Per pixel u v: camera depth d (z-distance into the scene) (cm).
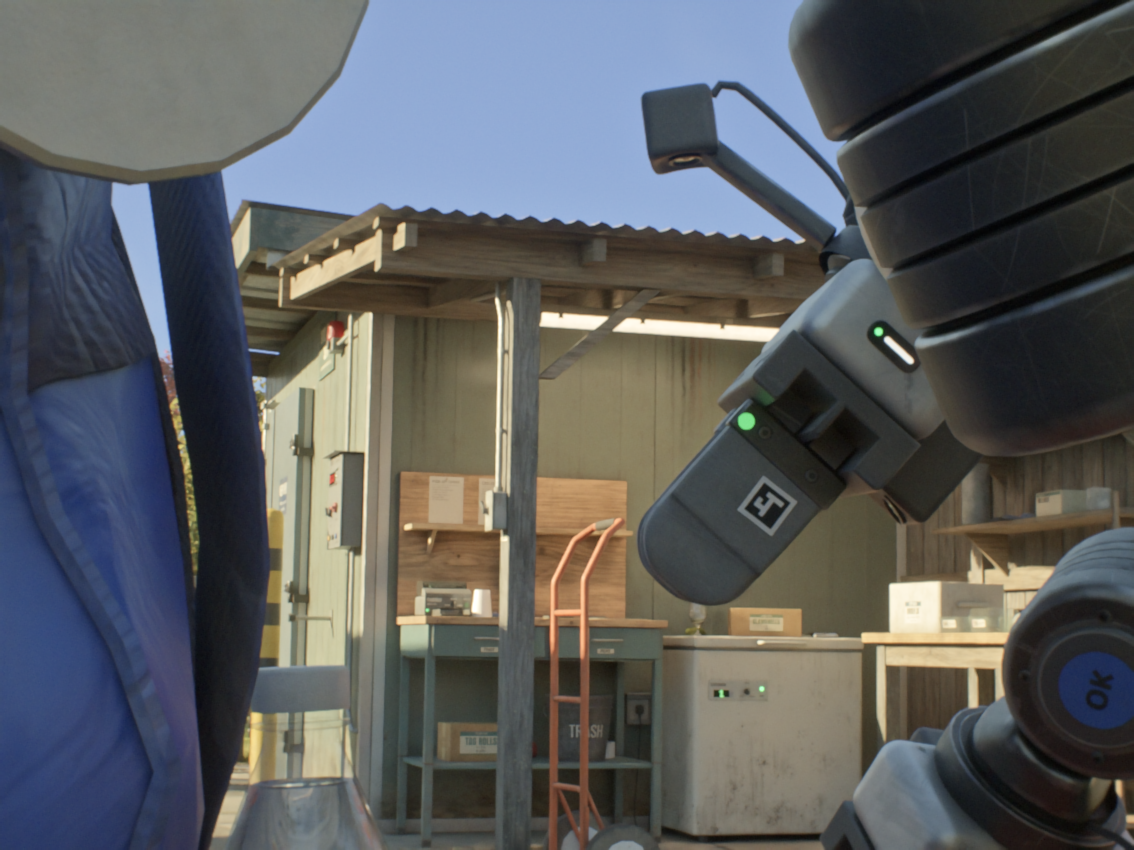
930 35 27.6
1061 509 679.6
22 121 17.5
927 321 30.3
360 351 820.1
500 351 573.9
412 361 799.7
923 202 28.9
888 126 28.9
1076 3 26.5
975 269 28.5
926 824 62.6
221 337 28.6
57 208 22.8
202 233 29.3
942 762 64.6
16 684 20.5
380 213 560.0
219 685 29.2
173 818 21.9
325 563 884.8
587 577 578.5
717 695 758.3
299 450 932.6
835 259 60.3
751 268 598.4
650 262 588.3
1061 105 26.8
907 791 63.9
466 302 805.0
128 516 23.4
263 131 18.9
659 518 58.2
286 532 958.0
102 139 17.9
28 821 20.3
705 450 58.7
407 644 767.1
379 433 792.1
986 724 63.8
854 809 66.9
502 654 564.0
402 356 798.6
